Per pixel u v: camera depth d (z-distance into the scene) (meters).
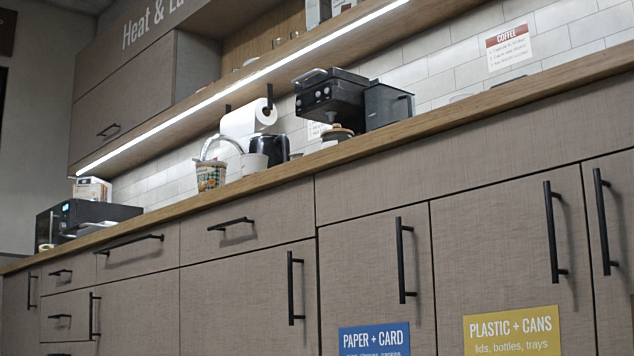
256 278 1.766
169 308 2.071
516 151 1.240
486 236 1.264
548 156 1.187
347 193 1.559
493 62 2.007
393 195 1.454
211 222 1.958
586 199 1.120
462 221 1.311
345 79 1.972
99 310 2.445
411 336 1.363
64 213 3.234
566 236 1.139
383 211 1.481
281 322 1.669
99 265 2.489
